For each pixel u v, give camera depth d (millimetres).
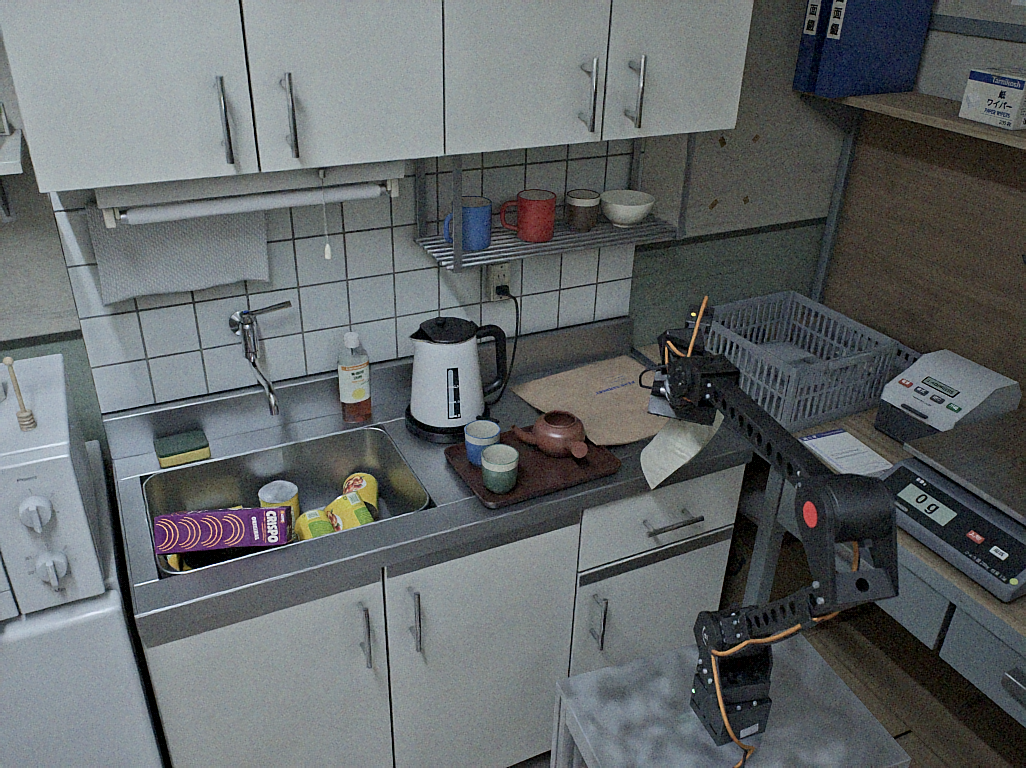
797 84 1935
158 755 1438
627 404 1916
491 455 1625
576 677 1400
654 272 2111
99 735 1358
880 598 950
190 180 1318
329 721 1617
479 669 1737
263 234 1581
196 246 1538
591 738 1297
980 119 1669
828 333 2039
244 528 1449
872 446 1795
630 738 1298
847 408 1888
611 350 2123
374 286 1790
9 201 1434
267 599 1411
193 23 1174
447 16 1320
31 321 1535
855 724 1331
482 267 1884
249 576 1403
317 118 1303
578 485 1648
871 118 2102
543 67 1425
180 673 1416
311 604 1472
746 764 1263
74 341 1583
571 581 1740
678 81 1551
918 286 2073
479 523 1542
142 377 1662
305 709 1576
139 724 1383
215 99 1229
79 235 1500
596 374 2037
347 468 1833
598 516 1689
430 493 1614
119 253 1487
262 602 1423
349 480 1821
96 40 1134
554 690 1877
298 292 1726
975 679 1428
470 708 1780
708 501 1818
